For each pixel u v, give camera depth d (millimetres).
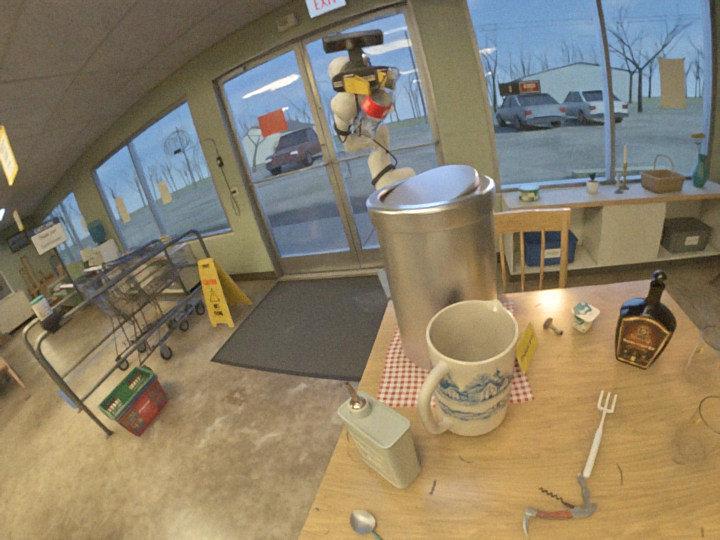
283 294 2793
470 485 392
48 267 5626
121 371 2190
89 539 803
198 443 1395
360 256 2789
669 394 359
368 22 1772
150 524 926
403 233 505
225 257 3247
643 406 371
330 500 428
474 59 1645
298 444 1318
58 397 1947
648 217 1422
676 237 1417
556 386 501
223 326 2532
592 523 258
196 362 2121
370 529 362
